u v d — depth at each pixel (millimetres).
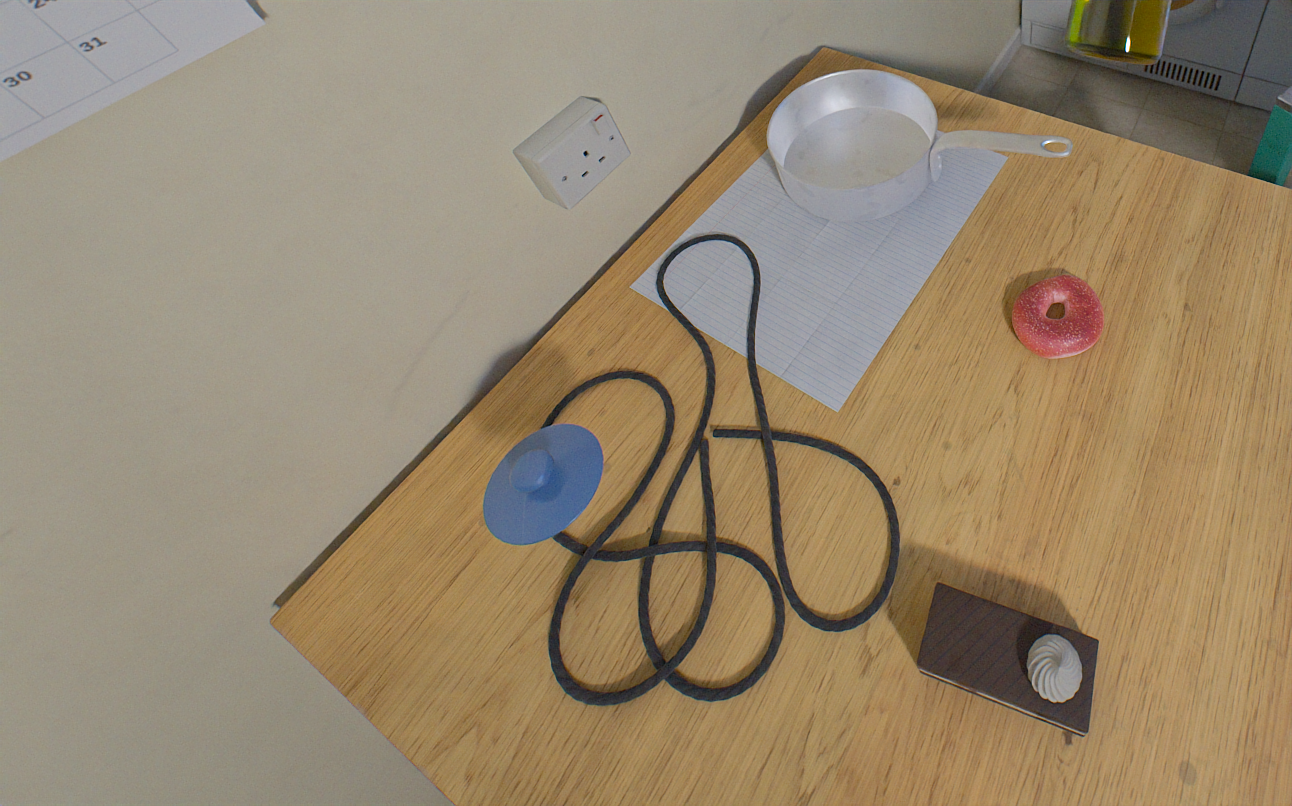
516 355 781
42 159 420
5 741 481
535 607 593
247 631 604
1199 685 538
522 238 744
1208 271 802
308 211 555
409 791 821
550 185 716
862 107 1014
